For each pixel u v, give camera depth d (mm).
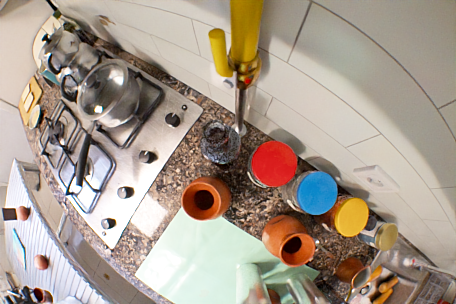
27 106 501
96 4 291
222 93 433
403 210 309
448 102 81
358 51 128
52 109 525
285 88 264
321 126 291
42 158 488
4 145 789
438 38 53
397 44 91
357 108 195
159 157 487
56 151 487
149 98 516
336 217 339
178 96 516
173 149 490
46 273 392
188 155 494
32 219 440
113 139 495
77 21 517
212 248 450
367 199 421
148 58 503
